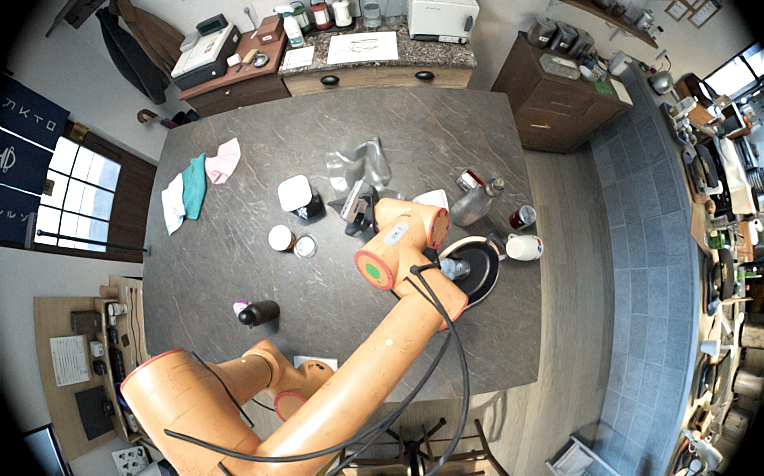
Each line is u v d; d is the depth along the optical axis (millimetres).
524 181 805
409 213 419
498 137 841
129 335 854
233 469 137
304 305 752
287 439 192
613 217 1570
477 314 728
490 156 827
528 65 1026
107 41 509
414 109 872
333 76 1016
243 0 762
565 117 1217
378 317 739
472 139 841
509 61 1217
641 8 496
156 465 626
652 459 550
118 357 791
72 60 431
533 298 728
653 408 768
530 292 732
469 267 693
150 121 1251
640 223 1249
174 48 822
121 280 918
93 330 660
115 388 707
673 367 729
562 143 1562
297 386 522
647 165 1122
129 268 1124
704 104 663
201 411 166
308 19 986
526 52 1006
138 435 690
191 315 751
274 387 497
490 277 718
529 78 1052
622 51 787
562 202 1686
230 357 720
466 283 735
